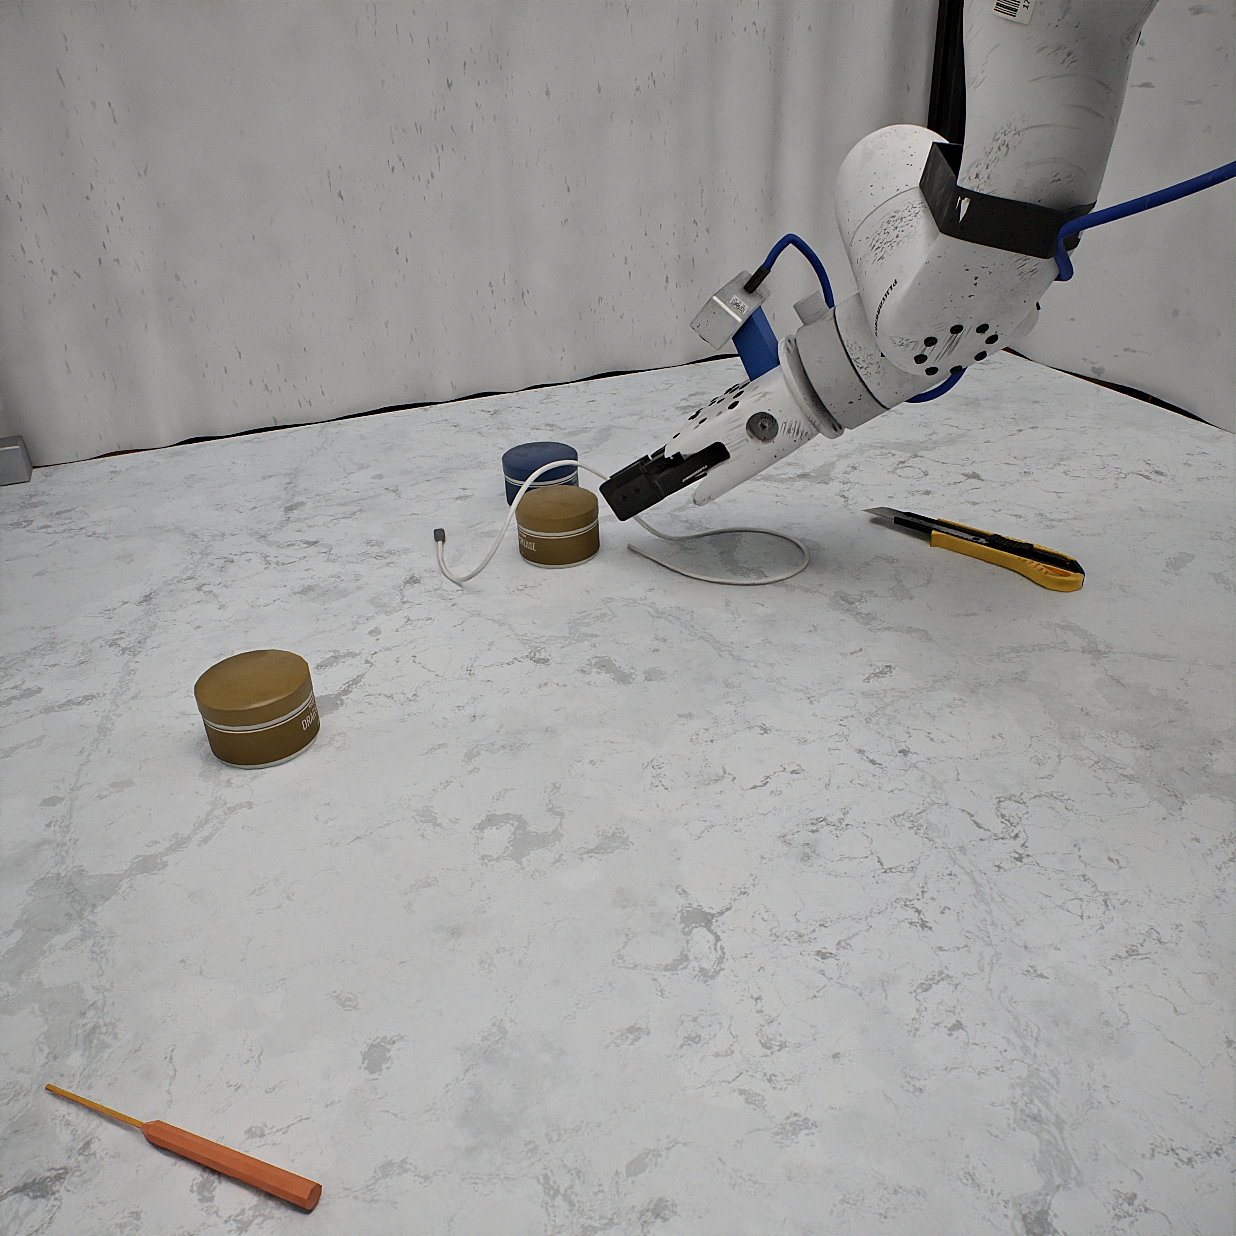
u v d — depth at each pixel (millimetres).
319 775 599
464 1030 445
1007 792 563
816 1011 446
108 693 683
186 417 1093
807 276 1277
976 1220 367
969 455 976
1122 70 475
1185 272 1026
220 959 484
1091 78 466
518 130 1083
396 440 1073
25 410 1023
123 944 494
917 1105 406
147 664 712
